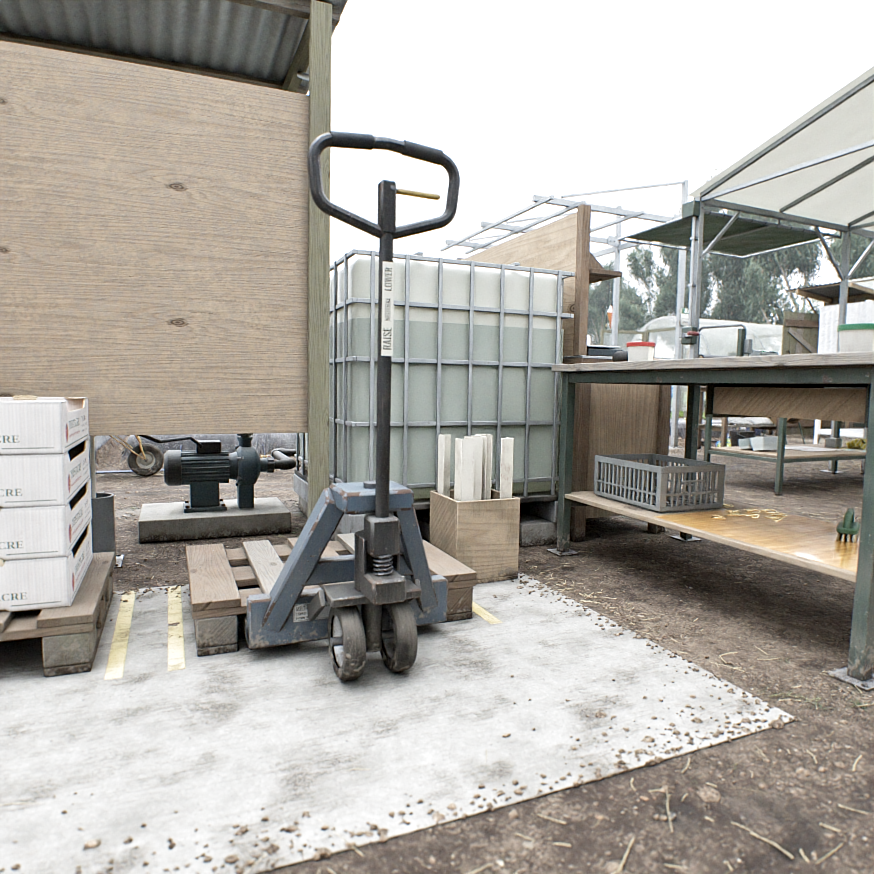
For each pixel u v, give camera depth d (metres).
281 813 1.002
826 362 1.526
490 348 2.616
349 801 1.036
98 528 2.318
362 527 2.441
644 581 2.291
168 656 1.575
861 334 1.523
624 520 3.367
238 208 2.166
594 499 2.509
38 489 1.465
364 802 1.034
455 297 2.534
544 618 1.893
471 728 1.271
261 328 2.232
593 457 2.896
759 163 4.346
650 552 2.704
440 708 1.349
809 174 4.533
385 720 1.296
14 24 2.356
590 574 2.375
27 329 1.949
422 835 0.965
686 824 0.997
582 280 2.790
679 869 0.899
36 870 0.861
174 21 2.364
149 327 2.088
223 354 2.189
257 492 4.042
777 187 4.689
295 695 1.393
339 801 1.035
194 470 2.888
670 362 2.014
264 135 2.178
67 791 1.037
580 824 0.995
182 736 1.217
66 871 0.862
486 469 2.438
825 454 4.424
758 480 4.979
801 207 5.037
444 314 2.521
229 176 2.145
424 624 1.734
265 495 3.937
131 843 0.922
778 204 4.967
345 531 2.480
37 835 0.930
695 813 1.024
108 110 1.982
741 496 4.197
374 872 0.888
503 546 2.246
